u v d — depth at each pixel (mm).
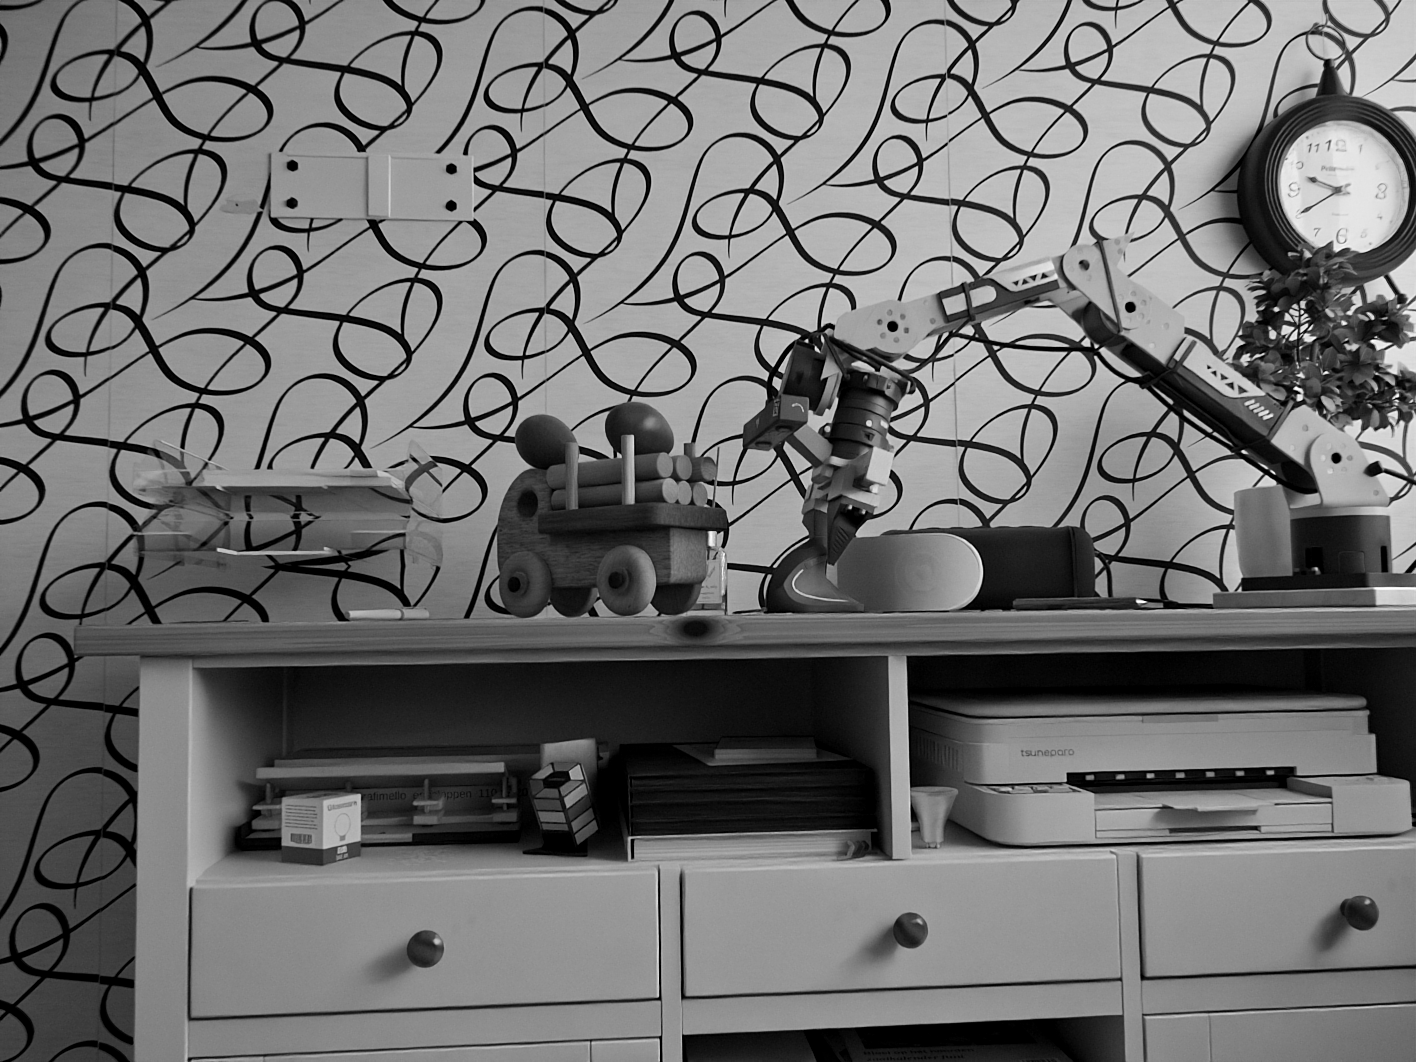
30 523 1560
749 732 1583
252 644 1117
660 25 1679
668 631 1152
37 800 1538
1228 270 1731
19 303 1576
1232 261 1732
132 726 1554
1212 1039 1199
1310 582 1297
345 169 1622
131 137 1603
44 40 1601
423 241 1629
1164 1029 1195
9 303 1575
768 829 1209
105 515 1569
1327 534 1311
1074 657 1629
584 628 1145
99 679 1555
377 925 1131
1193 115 1741
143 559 1569
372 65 1638
